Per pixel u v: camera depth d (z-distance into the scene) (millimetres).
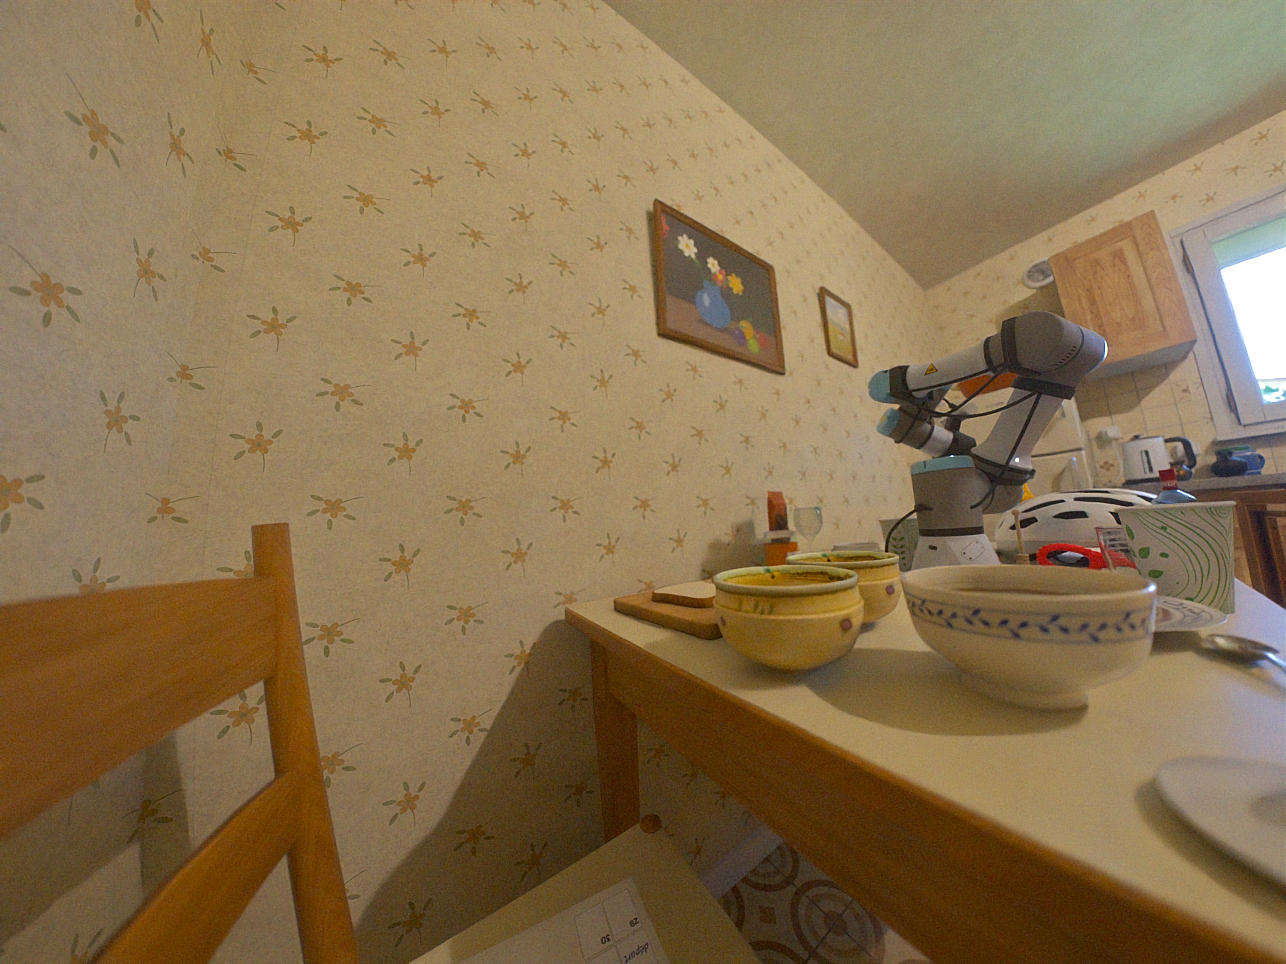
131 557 314
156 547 345
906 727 177
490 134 649
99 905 257
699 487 824
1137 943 81
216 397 393
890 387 588
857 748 166
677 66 1051
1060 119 1207
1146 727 148
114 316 288
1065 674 158
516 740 531
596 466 683
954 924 146
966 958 141
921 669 243
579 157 767
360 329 491
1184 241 1349
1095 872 92
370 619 453
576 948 284
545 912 318
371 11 547
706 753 312
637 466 736
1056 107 1167
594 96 822
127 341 303
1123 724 153
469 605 526
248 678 222
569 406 669
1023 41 982
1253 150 1186
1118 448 1551
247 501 398
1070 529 523
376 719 438
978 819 117
